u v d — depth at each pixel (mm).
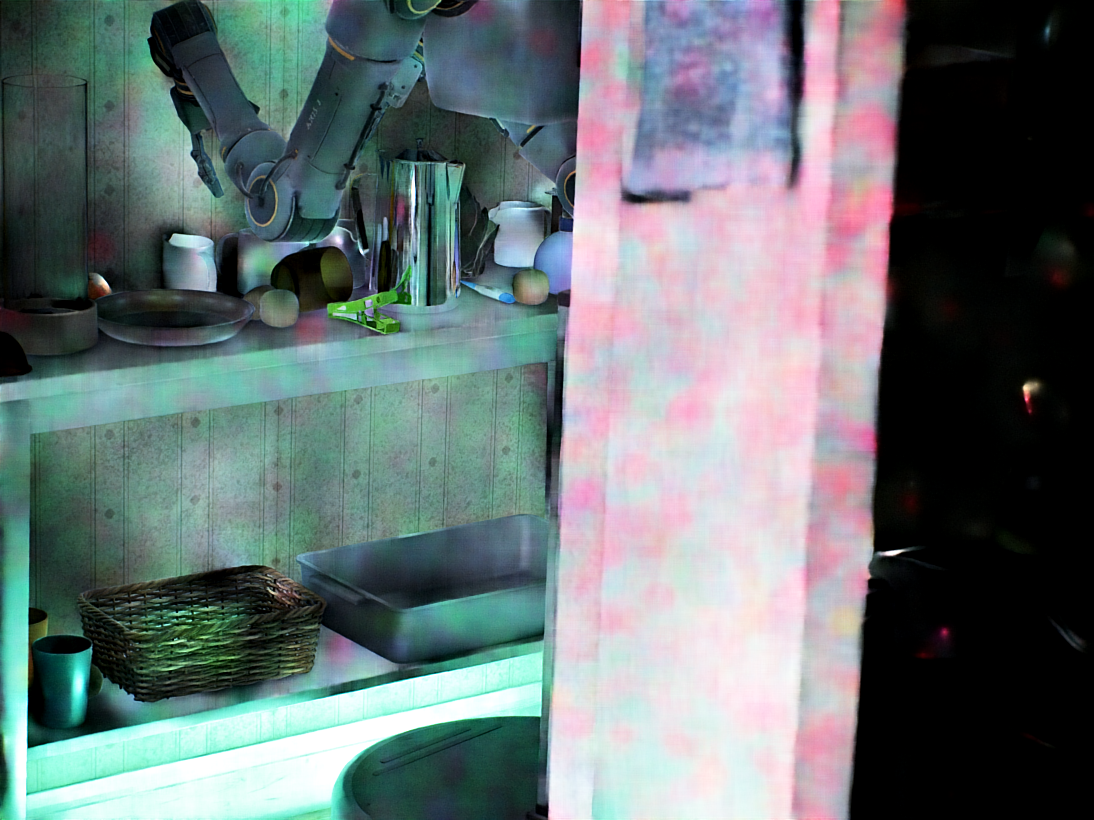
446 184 3655
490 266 3982
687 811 1945
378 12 3152
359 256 3806
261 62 3791
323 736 4108
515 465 4212
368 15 3155
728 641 1780
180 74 3471
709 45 1719
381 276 3683
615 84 2424
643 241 2234
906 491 2668
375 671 3748
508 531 4144
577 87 3278
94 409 3388
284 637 3677
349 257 3796
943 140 2392
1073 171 2701
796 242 1565
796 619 1547
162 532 3872
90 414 3386
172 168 3748
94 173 3681
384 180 3657
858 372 1505
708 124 1726
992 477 2735
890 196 1482
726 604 1790
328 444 4002
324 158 3266
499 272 3947
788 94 1538
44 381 3294
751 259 1715
